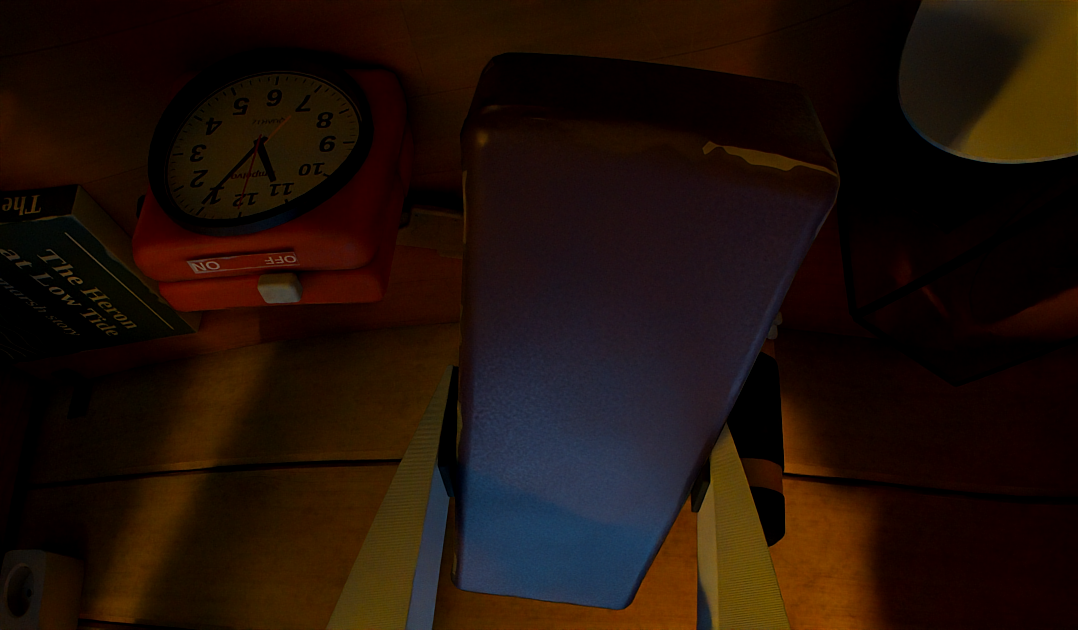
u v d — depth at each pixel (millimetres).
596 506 160
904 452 305
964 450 295
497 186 85
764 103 80
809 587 316
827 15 158
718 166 76
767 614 126
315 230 174
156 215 176
